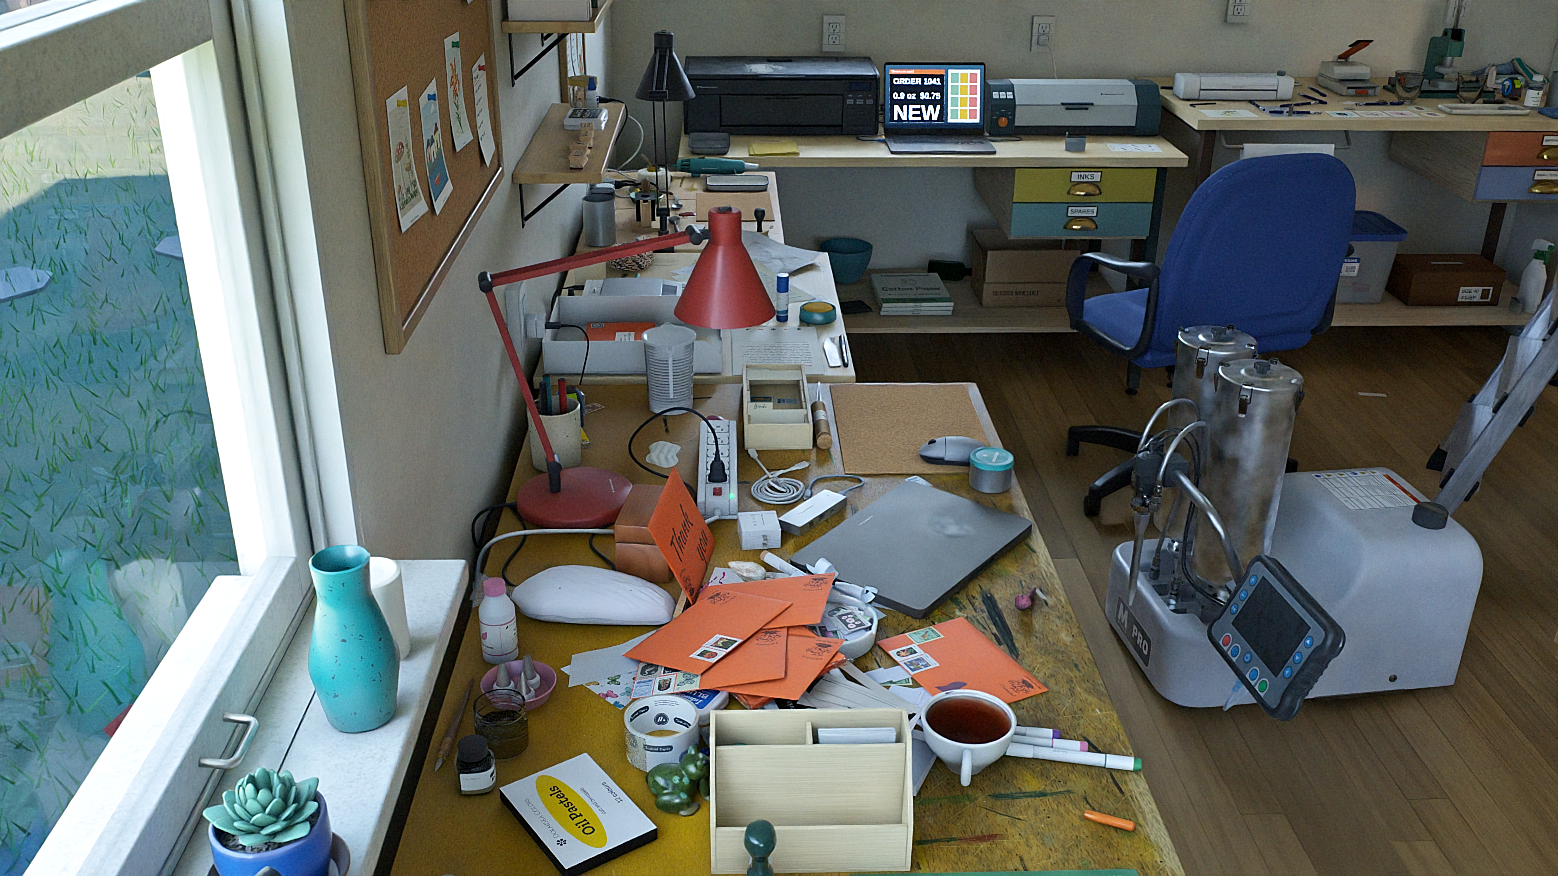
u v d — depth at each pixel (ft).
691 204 11.922
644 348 8.321
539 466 7.170
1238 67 15.315
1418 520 9.368
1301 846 8.213
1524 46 15.310
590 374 8.398
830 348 8.785
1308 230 10.813
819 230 15.968
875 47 15.101
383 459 4.988
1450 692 9.650
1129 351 11.108
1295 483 10.007
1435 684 9.550
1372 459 13.076
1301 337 11.607
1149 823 4.743
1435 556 9.157
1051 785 4.923
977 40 15.103
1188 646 9.157
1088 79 14.212
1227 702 8.272
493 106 7.154
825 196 15.798
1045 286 14.740
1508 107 13.734
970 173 15.736
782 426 7.390
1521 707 9.491
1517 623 10.468
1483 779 8.786
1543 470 12.886
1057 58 15.213
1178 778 8.782
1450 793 8.660
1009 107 13.842
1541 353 10.422
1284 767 8.888
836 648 5.383
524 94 8.519
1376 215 15.268
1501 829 8.356
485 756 4.827
